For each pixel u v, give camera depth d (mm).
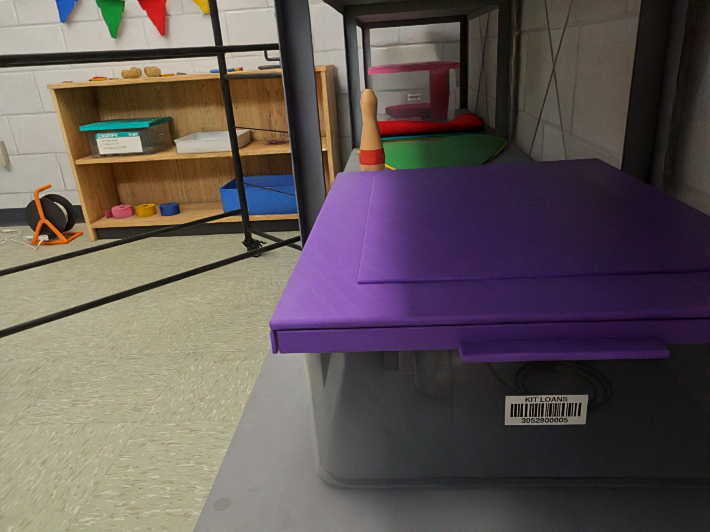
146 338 1615
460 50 2293
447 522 309
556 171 551
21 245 2601
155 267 2188
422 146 1432
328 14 2460
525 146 1412
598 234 367
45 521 981
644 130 658
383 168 1097
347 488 338
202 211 2632
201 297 1873
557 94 1044
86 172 2531
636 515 305
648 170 675
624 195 459
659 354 259
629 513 307
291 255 2212
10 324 1774
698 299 273
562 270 313
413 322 277
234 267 2126
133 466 1098
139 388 1364
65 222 2560
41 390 1388
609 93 849
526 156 1282
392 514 316
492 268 323
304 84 662
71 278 2135
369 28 2280
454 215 431
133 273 2140
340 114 2621
